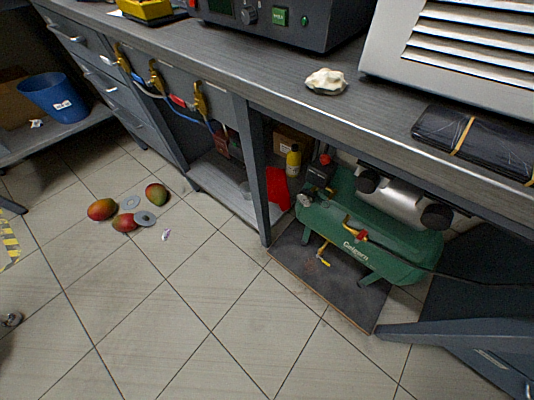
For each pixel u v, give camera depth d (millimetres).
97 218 1053
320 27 280
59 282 938
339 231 668
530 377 508
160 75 502
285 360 762
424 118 215
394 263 597
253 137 433
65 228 1099
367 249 632
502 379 596
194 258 993
